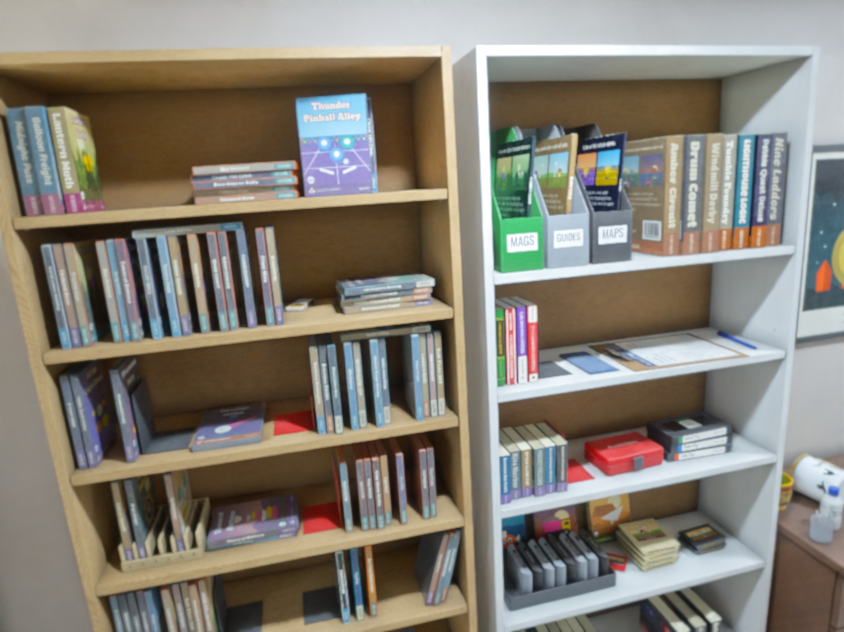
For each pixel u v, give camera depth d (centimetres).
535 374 125.1
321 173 109.1
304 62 100.1
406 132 129.7
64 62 88.6
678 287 155.6
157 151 118.5
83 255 101.5
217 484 136.6
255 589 138.6
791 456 182.9
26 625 135.7
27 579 133.5
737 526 158.0
